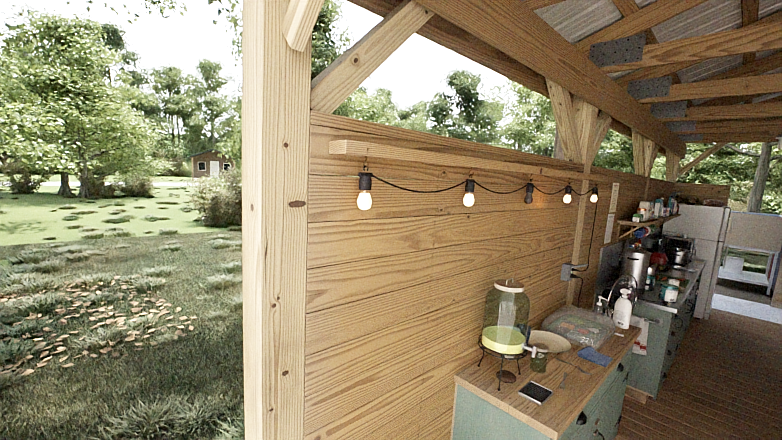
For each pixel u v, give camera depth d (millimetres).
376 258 1190
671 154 5241
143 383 2725
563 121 2261
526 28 1585
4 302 4040
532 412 1398
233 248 7427
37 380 2692
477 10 1316
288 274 963
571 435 1546
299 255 979
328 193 1017
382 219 1181
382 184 1159
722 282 7110
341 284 1099
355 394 1212
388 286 1249
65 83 14300
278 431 1013
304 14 772
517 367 1738
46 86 14368
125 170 16711
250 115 897
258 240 902
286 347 992
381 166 1144
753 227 6363
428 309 1435
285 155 907
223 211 10149
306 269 1008
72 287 4722
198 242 7898
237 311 4303
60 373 2834
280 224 925
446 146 1380
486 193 1617
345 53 1066
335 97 1014
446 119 17674
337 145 956
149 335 3477
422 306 1404
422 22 1212
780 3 2461
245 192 953
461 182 1468
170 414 2413
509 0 1457
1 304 3786
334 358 1122
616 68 2346
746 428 2632
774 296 5583
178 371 2968
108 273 5139
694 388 3162
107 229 8658
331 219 1037
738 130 4264
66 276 5122
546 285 2303
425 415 1534
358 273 1142
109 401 2530
